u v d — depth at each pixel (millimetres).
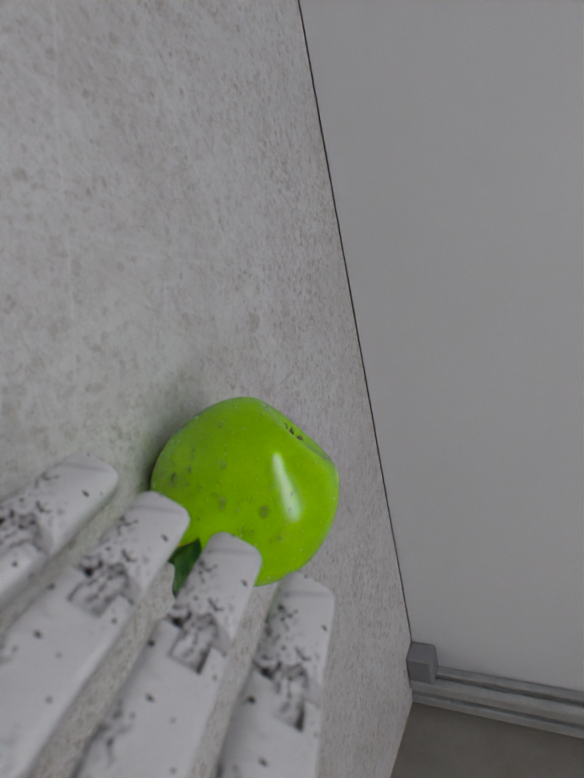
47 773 205
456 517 538
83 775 70
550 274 427
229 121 338
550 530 501
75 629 89
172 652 98
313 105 450
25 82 211
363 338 513
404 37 413
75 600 98
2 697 74
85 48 239
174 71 292
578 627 524
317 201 448
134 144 263
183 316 289
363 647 489
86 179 236
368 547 512
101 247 241
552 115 390
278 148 393
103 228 243
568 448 468
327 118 457
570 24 368
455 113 416
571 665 542
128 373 252
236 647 317
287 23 415
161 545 118
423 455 530
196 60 310
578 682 545
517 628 553
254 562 128
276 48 397
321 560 422
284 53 408
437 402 504
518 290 441
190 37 306
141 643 251
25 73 212
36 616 88
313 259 436
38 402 210
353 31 426
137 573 108
